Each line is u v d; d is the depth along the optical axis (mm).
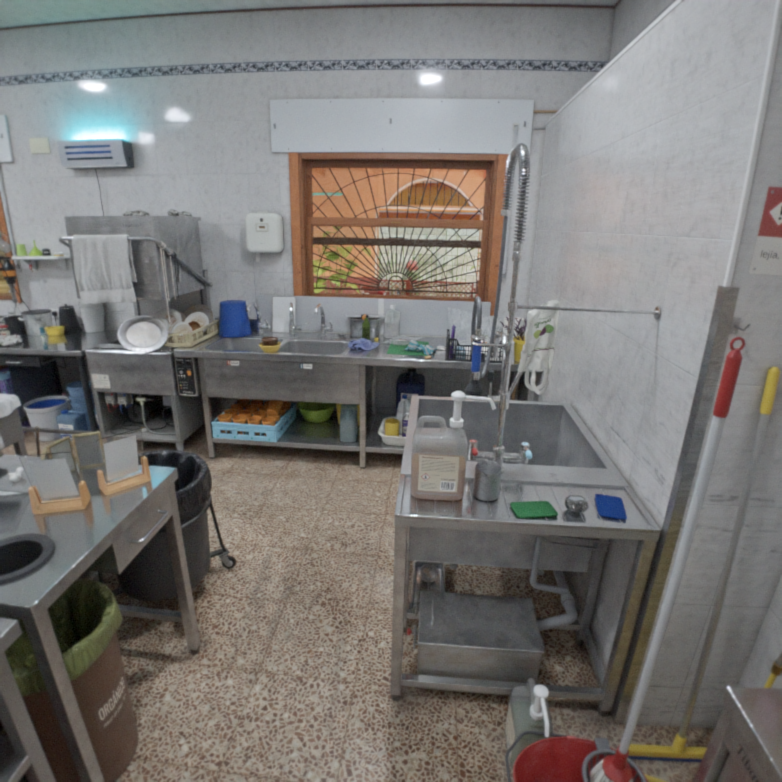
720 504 1397
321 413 3867
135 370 3471
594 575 1937
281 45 3379
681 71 1446
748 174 1111
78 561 1243
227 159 3668
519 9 3176
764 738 814
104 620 1385
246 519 2930
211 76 3484
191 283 3683
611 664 1668
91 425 3685
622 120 1938
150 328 3457
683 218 1428
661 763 1575
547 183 3287
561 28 3189
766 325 1222
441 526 1531
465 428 2593
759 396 1283
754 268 1178
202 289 3917
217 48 3419
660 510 1497
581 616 2022
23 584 1150
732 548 1371
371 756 1606
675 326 1460
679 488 1391
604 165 2147
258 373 3409
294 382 3406
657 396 1560
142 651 1985
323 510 3045
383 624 2173
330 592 2360
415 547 2037
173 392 3500
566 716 1751
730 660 1582
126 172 3764
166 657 1963
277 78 3453
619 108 1973
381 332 3959
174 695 1799
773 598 1484
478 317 1668
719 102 1239
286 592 2352
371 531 2846
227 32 3379
